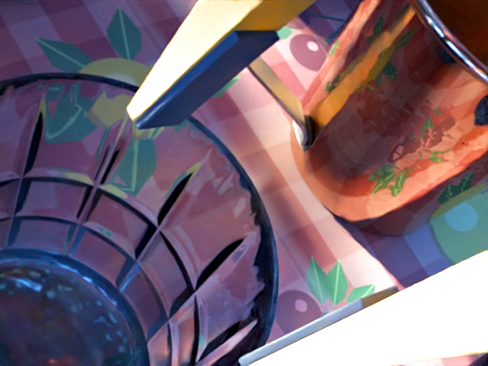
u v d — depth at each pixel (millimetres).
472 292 120
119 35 286
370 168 266
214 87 153
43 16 276
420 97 230
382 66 234
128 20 290
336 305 286
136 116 157
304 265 286
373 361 136
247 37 137
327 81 265
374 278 297
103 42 283
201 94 154
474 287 119
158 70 150
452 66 214
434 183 261
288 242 287
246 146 293
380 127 249
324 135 274
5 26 268
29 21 273
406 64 225
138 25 291
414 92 230
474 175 255
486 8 279
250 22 136
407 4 214
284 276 281
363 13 237
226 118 293
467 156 243
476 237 324
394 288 142
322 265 289
